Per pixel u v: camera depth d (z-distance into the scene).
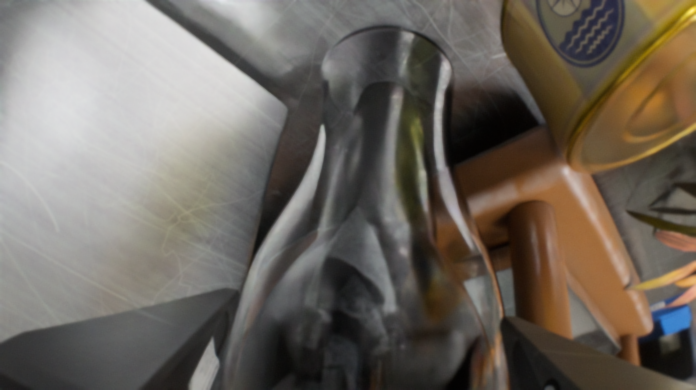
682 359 1.737
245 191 0.160
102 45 0.131
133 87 0.137
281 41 0.184
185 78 0.156
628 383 0.058
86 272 0.104
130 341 0.060
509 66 0.181
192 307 0.082
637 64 0.075
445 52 0.180
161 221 0.129
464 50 0.178
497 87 0.192
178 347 0.062
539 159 0.176
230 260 0.143
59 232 0.101
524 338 0.084
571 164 0.120
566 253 0.215
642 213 0.236
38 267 0.093
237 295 0.098
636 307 0.274
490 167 0.194
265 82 0.204
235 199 0.155
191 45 0.164
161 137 0.140
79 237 0.106
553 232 0.173
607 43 0.080
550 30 0.097
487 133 0.215
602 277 0.235
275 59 0.192
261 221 0.302
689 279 0.187
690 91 0.100
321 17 0.173
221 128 0.162
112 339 0.059
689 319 1.272
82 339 0.055
